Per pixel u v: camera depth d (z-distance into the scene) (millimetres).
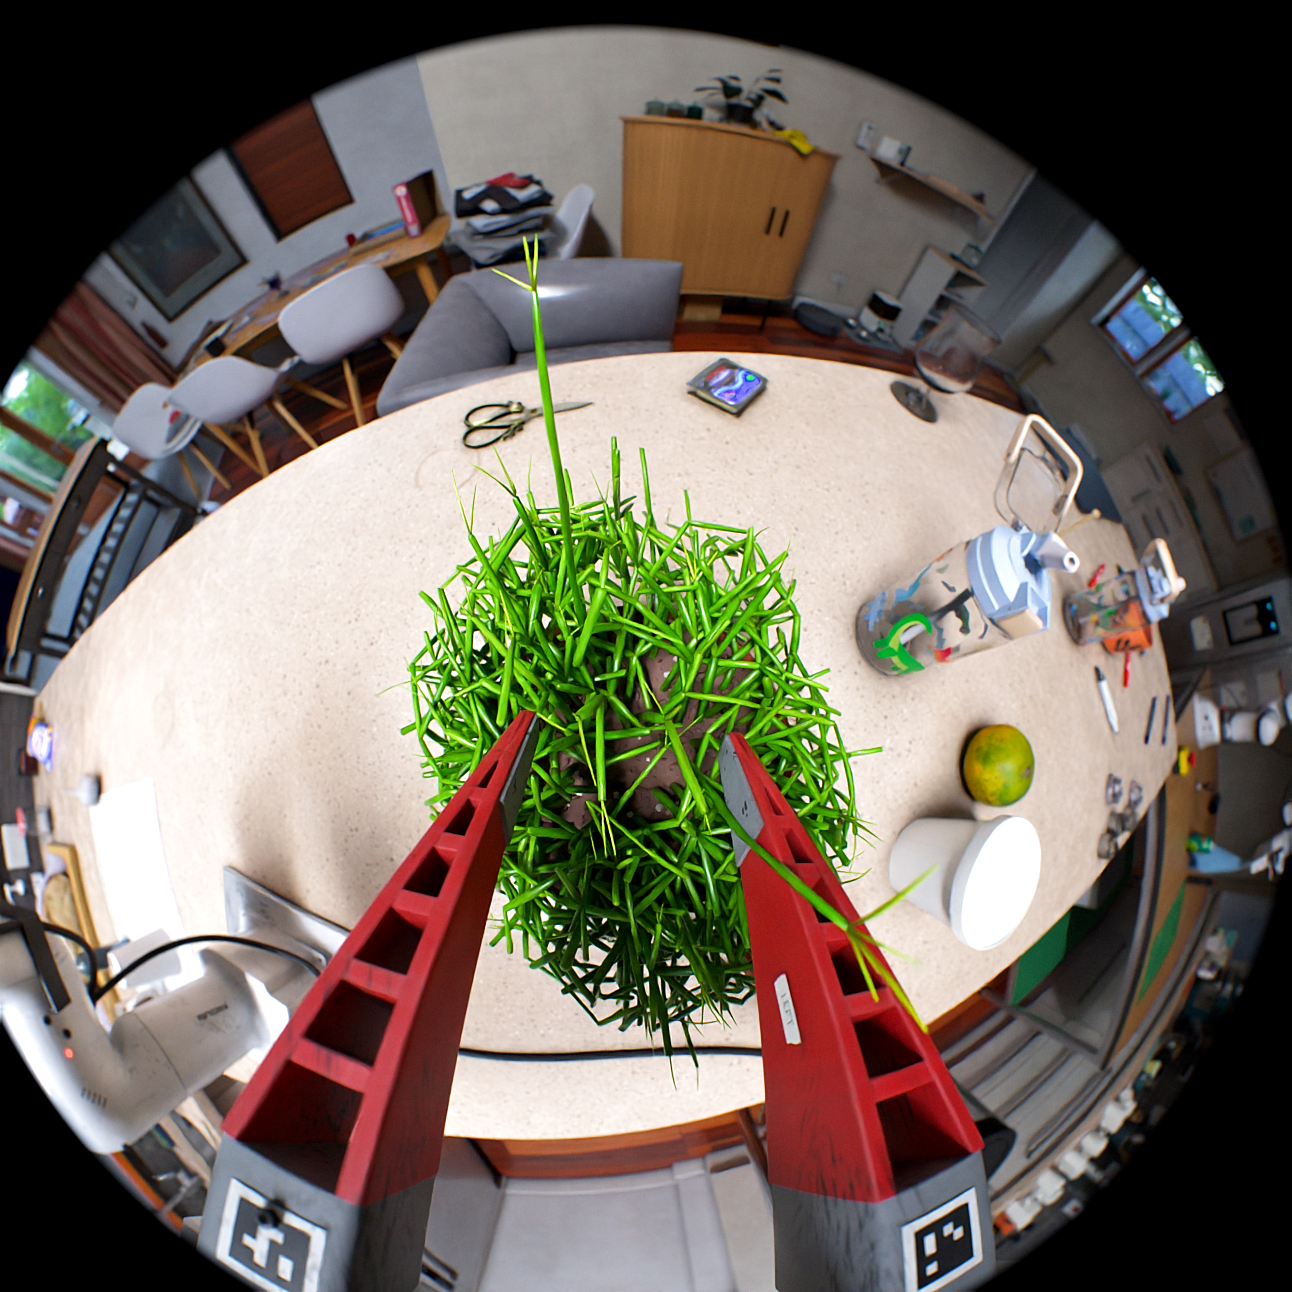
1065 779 277
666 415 320
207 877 261
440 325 580
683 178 557
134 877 252
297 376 1380
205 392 623
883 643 256
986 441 336
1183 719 365
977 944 166
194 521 1317
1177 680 602
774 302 1483
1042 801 274
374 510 307
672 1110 240
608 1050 251
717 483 309
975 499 318
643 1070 248
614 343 850
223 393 687
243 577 301
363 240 676
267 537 307
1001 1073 645
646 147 424
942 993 250
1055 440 108
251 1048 149
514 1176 925
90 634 299
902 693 288
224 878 253
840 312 1487
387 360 1422
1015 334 1125
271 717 283
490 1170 912
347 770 278
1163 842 327
